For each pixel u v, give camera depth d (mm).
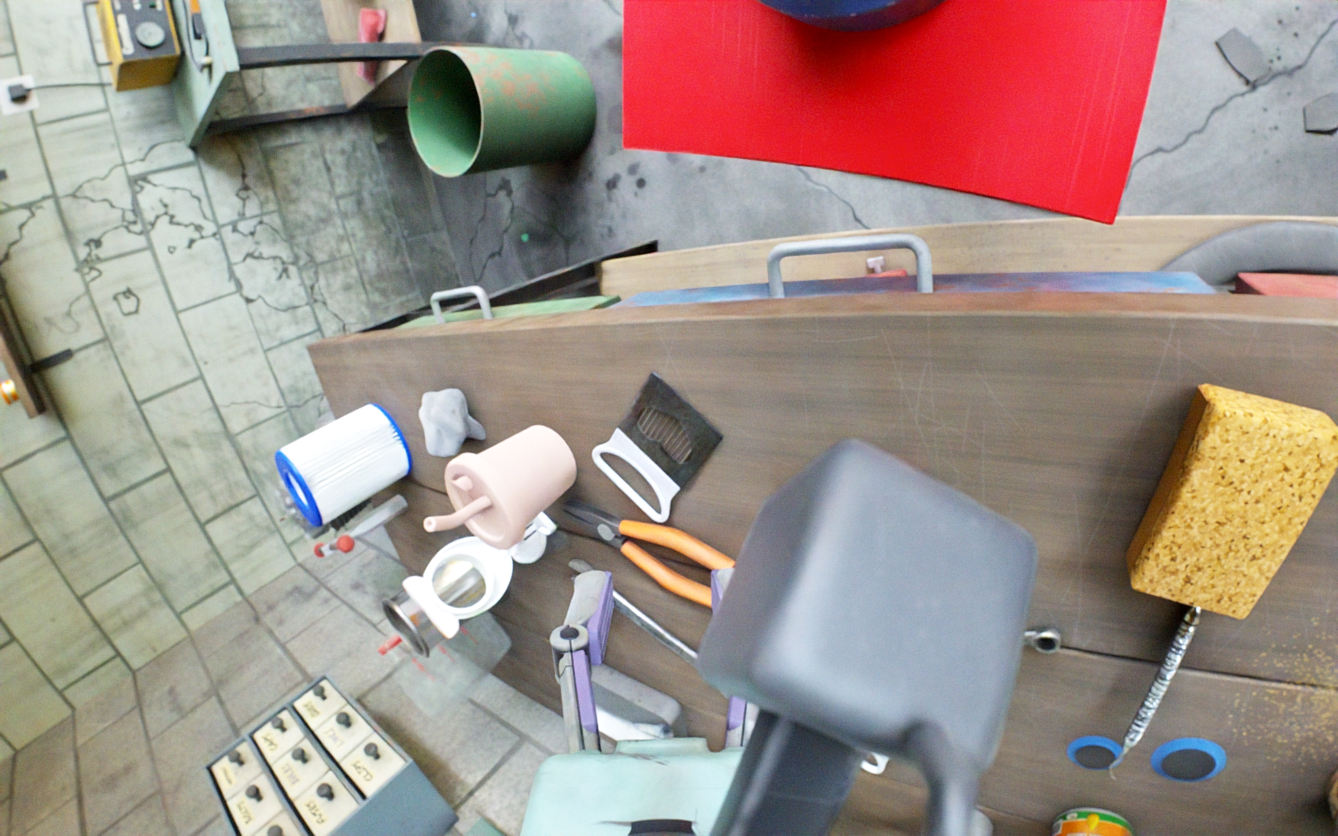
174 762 777
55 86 804
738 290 461
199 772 755
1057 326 214
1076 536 245
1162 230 579
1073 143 238
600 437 427
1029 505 255
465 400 516
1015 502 259
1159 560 198
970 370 246
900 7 230
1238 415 160
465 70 1139
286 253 1348
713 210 1200
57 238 880
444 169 1154
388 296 1623
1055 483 242
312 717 686
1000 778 342
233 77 833
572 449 455
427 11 1393
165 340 1113
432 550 770
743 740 122
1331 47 450
